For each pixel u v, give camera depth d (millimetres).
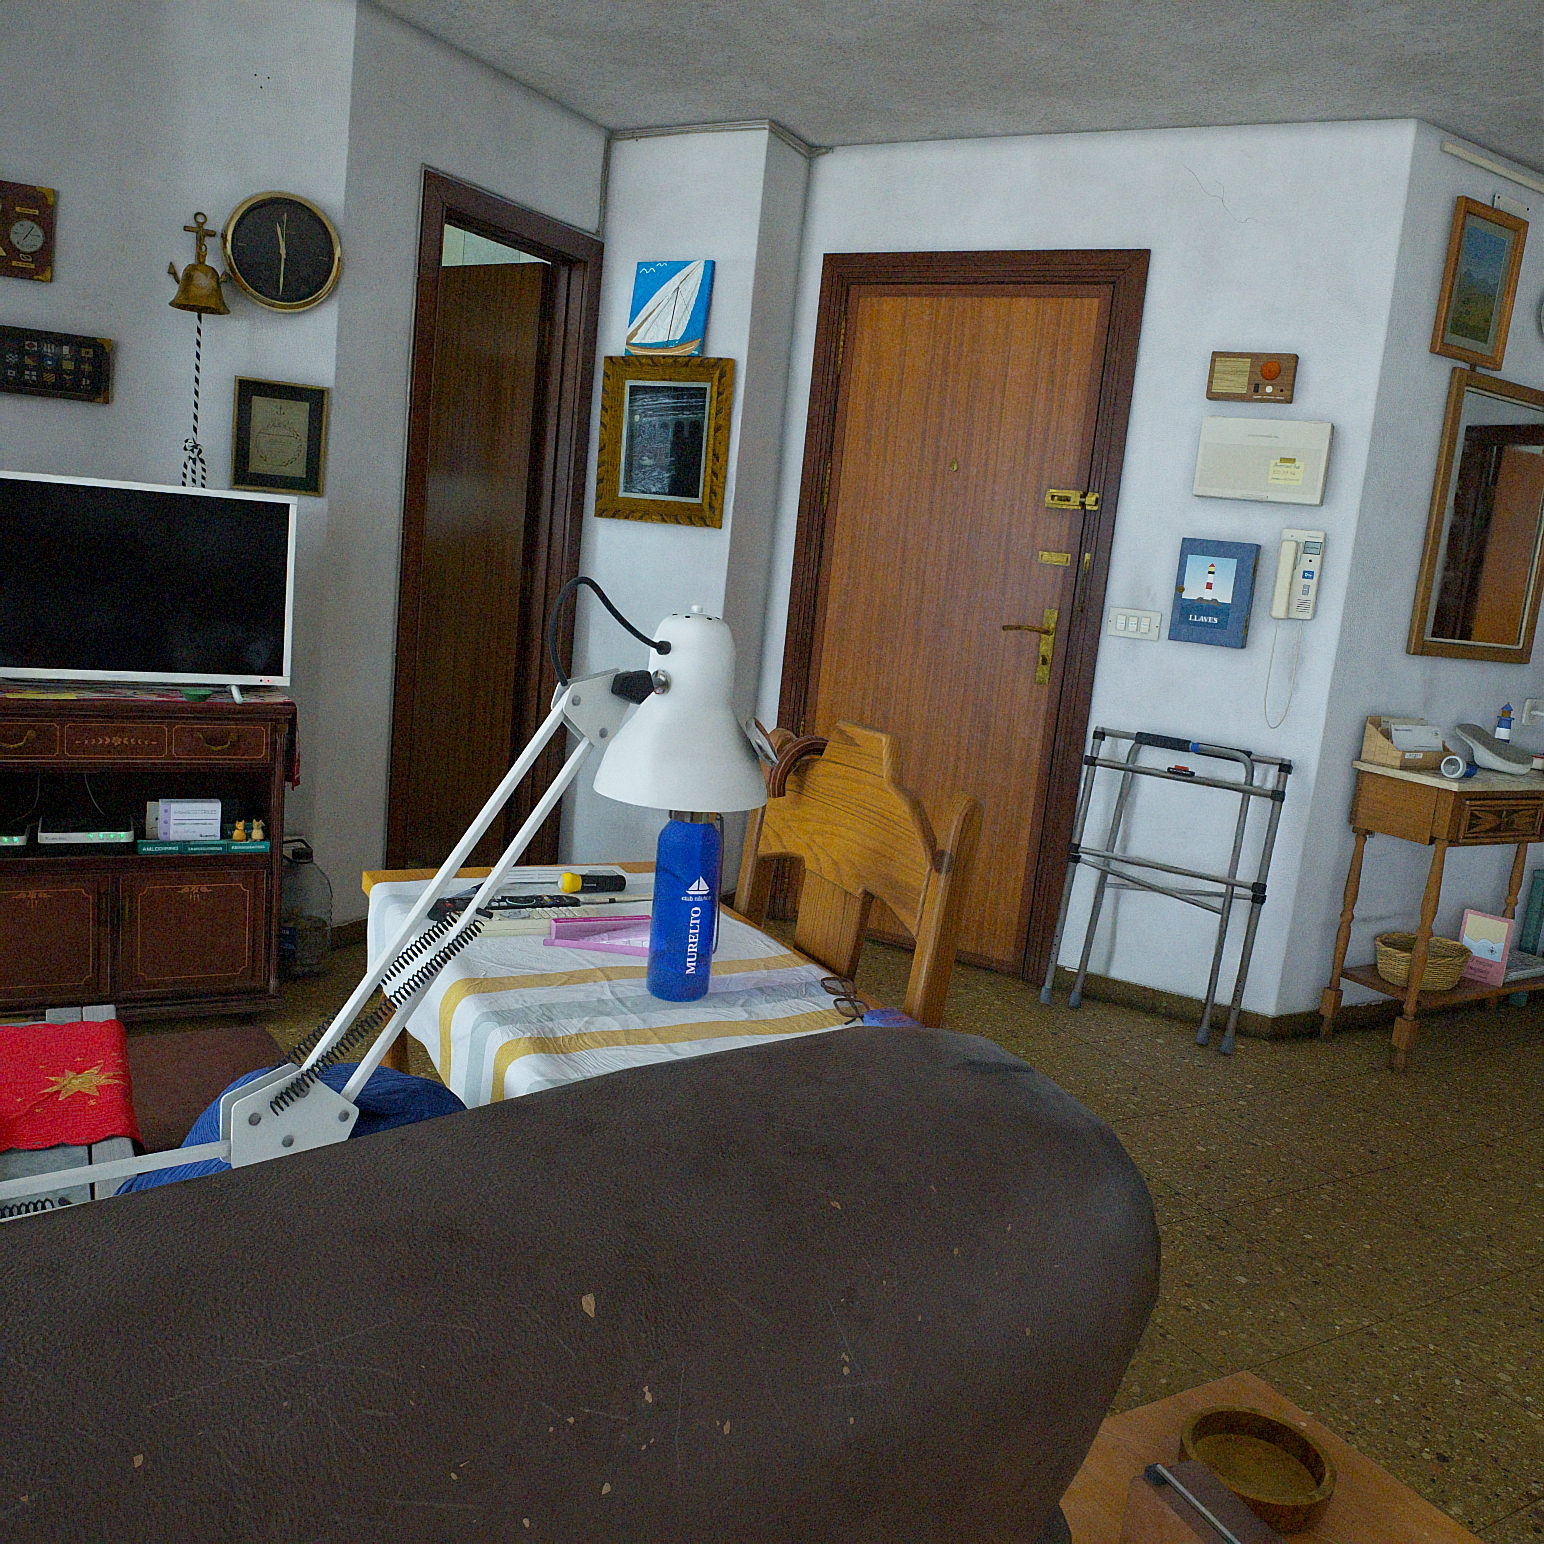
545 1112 302
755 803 1209
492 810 1057
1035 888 3876
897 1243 303
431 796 4499
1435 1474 1808
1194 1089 3179
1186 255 3484
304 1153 283
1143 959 3738
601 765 1226
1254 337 3423
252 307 3120
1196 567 3492
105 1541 186
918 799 1550
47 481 2622
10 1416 194
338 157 3145
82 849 2765
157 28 2901
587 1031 1333
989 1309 312
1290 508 3424
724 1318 266
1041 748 3821
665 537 4064
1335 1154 2872
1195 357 3501
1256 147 3369
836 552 4084
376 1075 1118
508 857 1082
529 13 3115
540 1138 290
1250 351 3431
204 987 2907
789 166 3892
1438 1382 2034
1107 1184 361
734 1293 270
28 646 2666
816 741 1737
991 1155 338
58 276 2908
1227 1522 738
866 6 2893
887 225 3889
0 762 2620
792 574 4142
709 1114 314
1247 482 3403
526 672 4278
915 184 3833
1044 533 3756
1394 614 3497
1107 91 3253
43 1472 188
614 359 4019
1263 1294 2260
